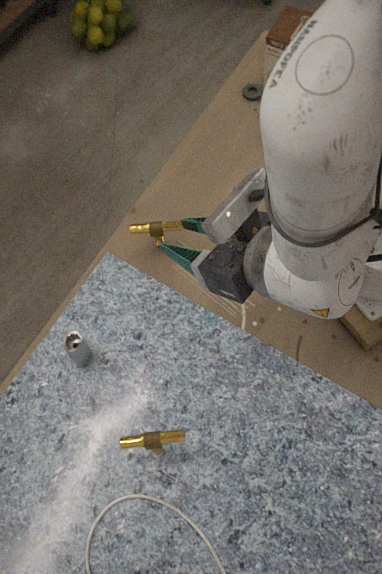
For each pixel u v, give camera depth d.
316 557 0.550
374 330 0.649
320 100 0.268
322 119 0.270
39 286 1.641
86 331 0.705
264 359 0.661
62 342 0.700
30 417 0.654
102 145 1.909
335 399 0.628
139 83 2.051
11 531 0.592
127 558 0.567
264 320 0.688
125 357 0.681
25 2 2.162
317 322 0.680
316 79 0.269
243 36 2.127
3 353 1.540
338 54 0.267
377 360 0.648
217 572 0.552
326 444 0.604
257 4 2.219
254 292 0.710
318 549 0.554
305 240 0.368
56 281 1.644
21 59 2.194
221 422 0.628
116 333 0.699
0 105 2.068
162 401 0.648
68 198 1.803
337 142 0.274
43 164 1.892
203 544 0.566
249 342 0.674
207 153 0.840
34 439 0.640
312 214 0.333
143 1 2.307
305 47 0.277
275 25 0.803
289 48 0.288
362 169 0.297
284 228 0.375
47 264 1.678
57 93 2.069
